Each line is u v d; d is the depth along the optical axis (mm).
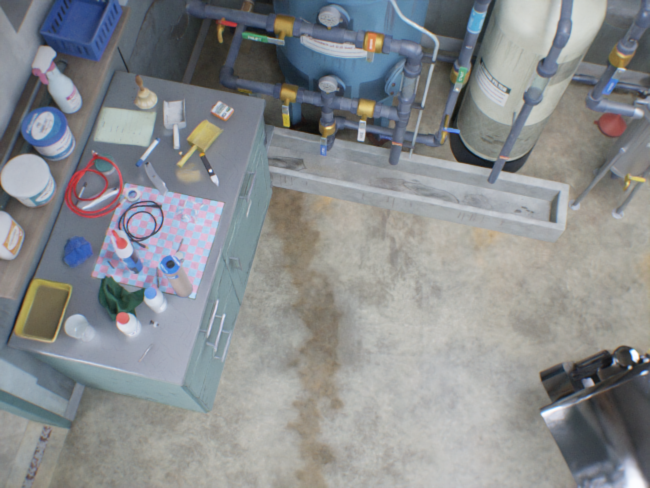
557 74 2803
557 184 3420
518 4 2614
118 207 2592
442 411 3174
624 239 3488
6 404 2550
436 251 3459
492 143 3317
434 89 3805
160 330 2424
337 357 3262
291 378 3225
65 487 3046
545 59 2482
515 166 3533
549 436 3136
